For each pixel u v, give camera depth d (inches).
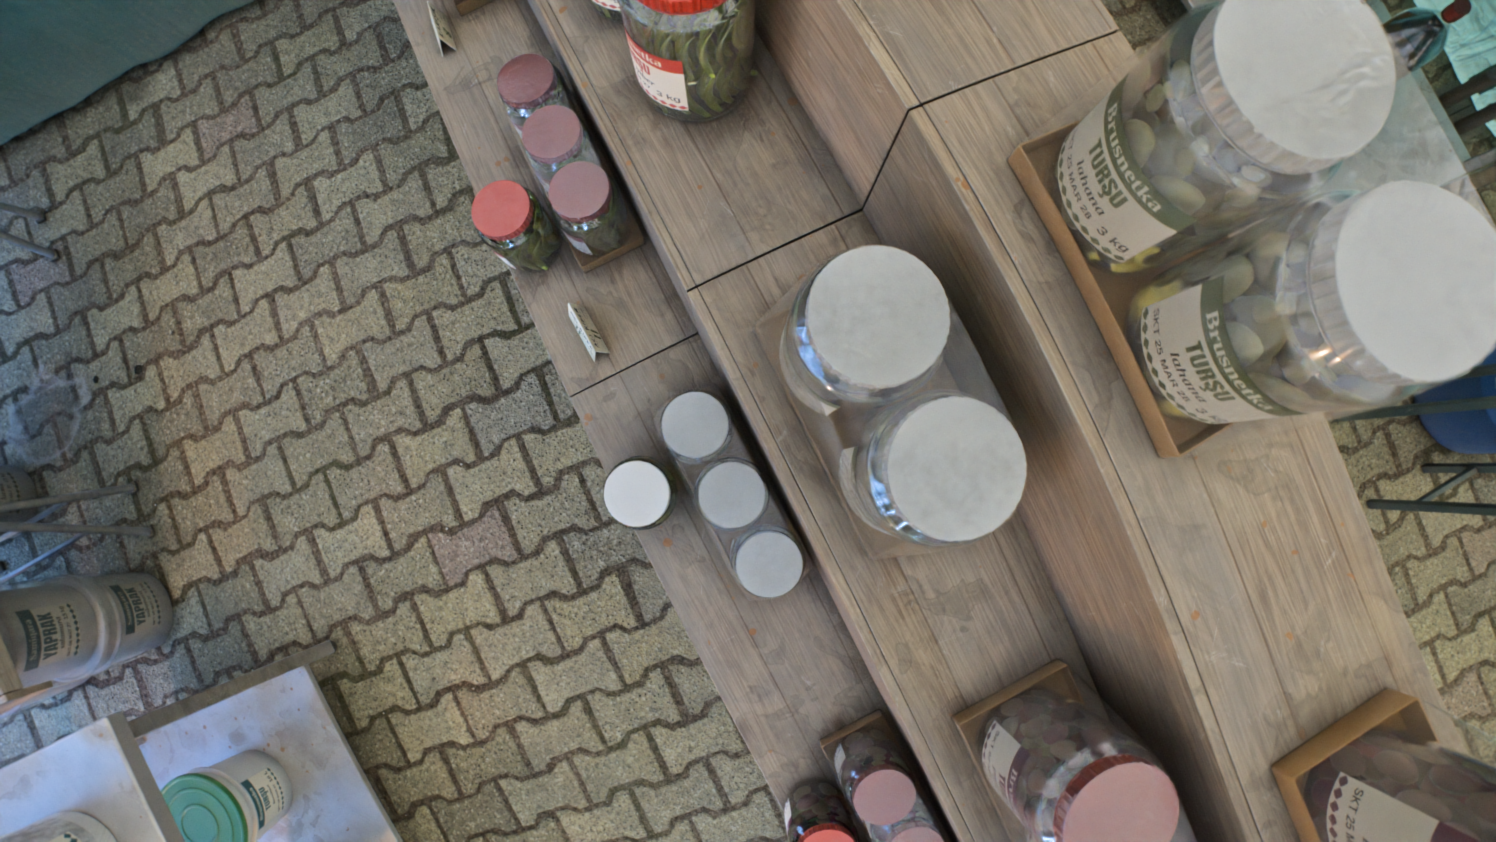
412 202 72.32
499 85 36.16
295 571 70.97
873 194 30.08
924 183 24.68
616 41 32.93
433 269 72.02
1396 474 70.76
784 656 41.58
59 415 71.88
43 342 72.11
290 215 72.41
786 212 32.55
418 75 72.91
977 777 31.57
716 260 32.49
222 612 70.82
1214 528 22.15
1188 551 22.13
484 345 71.87
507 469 71.25
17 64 64.69
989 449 22.73
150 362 72.03
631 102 32.80
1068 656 31.75
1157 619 22.55
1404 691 21.87
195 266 72.43
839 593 32.01
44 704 70.66
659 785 70.16
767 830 69.77
